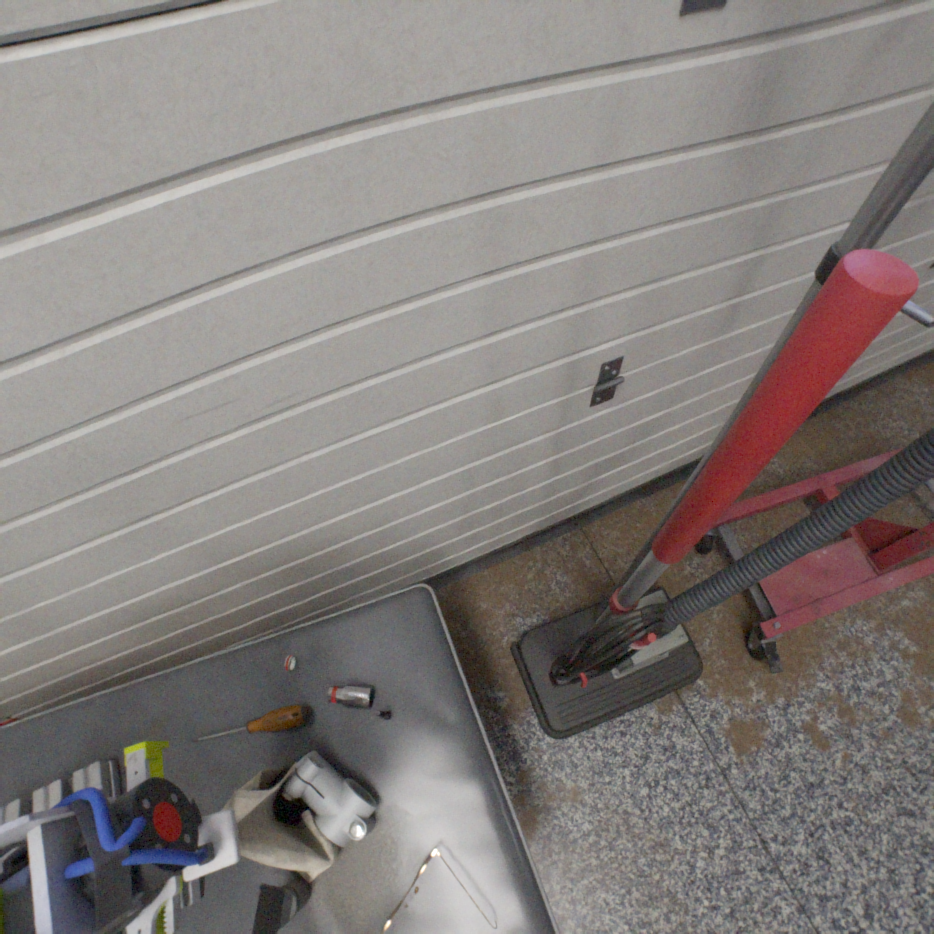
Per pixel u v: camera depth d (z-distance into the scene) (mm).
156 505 643
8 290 358
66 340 415
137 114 308
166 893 332
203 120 327
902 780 998
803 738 1057
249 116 337
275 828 561
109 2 262
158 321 439
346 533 925
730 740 1071
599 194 526
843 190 680
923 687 1089
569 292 640
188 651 1078
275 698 706
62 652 852
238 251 420
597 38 384
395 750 662
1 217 320
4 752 678
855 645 1152
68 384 446
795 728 1070
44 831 253
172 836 284
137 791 282
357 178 411
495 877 576
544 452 984
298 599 1082
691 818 997
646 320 759
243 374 534
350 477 783
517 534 1301
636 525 1369
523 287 601
